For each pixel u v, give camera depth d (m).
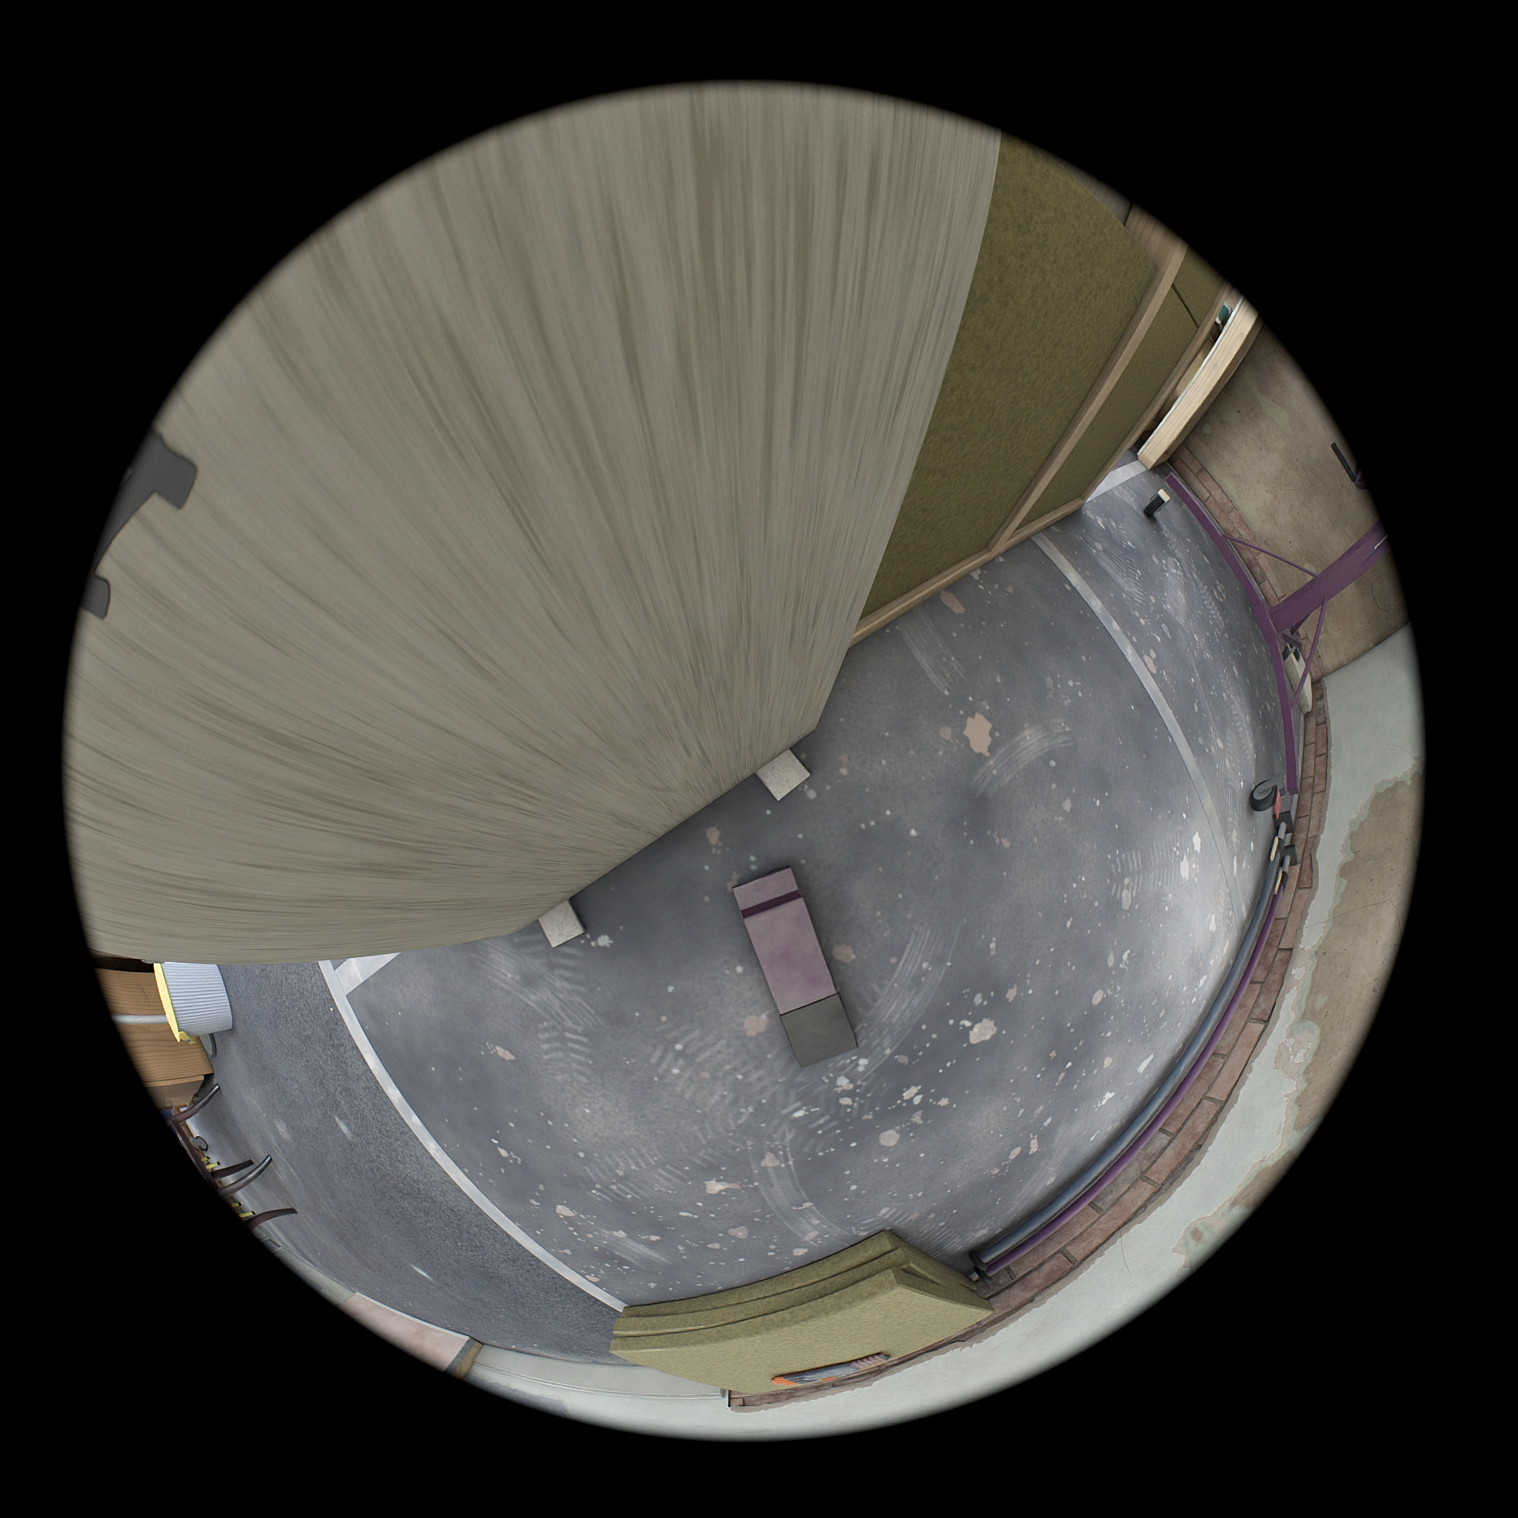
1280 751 0.532
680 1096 0.419
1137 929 0.455
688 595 0.151
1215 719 0.545
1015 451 0.304
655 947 0.466
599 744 0.207
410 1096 0.387
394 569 0.067
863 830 0.499
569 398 0.061
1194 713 0.546
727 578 0.156
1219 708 0.552
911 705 0.536
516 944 0.462
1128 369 0.194
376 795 0.118
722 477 0.108
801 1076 0.427
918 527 0.362
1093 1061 0.404
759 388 0.083
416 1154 0.352
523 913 0.394
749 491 0.120
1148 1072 0.380
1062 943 0.458
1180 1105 0.316
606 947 0.465
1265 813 0.490
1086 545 0.630
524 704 0.142
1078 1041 0.417
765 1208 0.368
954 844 0.494
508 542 0.085
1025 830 0.497
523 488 0.075
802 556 0.172
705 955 0.465
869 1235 0.343
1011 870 0.485
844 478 0.137
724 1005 0.450
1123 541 0.647
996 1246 0.279
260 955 0.107
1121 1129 0.350
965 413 0.215
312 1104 0.336
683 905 0.478
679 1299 0.289
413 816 0.144
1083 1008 0.431
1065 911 0.469
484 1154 0.371
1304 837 0.404
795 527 0.150
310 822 0.097
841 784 0.512
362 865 0.139
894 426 0.122
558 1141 0.391
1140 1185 0.220
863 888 0.483
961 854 0.491
